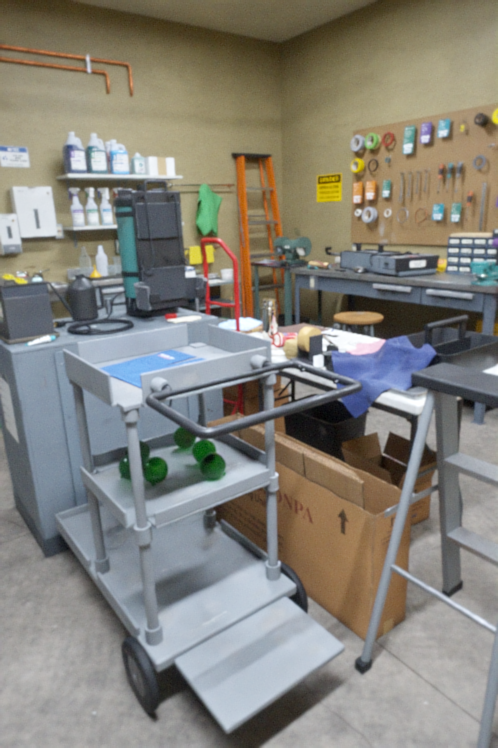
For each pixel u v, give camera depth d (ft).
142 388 4.100
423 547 7.040
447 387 4.325
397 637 5.576
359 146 14.452
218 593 5.416
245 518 7.031
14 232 12.880
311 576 6.071
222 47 15.459
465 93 12.174
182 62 14.841
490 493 8.303
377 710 4.771
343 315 12.167
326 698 4.906
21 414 6.494
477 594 6.153
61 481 6.990
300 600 5.569
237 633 4.954
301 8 13.857
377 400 5.881
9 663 5.420
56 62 12.951
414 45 12.949
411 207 13.851
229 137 16.242
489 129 11.821
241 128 16.423
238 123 16.322
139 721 4.746
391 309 15.164
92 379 4.414
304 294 18.035
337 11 14.153
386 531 5.201
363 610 5.439
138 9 13.542
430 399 4.538
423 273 11.979
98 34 13.380
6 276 7.309
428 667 5.198
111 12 13.450
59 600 6.294
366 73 14.228
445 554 5.807
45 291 6.774
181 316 8.078
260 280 18.162
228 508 7.358
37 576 6.734
